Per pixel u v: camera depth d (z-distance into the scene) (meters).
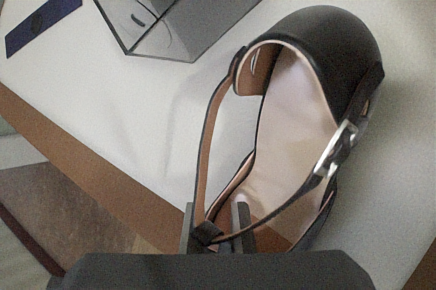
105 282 0.111
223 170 0.285
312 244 0.259
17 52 0.395
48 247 1.730
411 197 0.224
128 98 0.320
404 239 0.228
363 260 0.243
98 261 0.120
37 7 0.370
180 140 0.300
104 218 1.493
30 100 0.390
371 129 0.231
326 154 0.123
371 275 0.241
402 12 0.211
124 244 1.459
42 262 1.671
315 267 0.118
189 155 0.297
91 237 1.551
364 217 0.240
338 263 0.119
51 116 0.374
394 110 0.223
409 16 0.209
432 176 0.216
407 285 0.230
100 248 1.533
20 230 1.795
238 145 0.276
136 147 0.322
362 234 0.242
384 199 0.232
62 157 0.373
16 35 0.390
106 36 0.324
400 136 0.223
